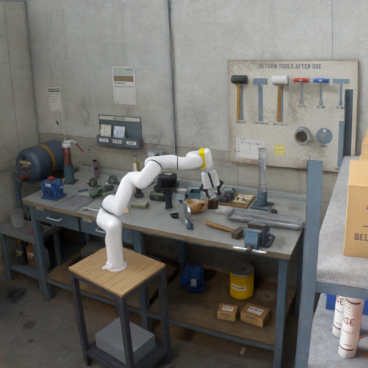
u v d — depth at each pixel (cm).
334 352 107.0
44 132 379.2
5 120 347.4
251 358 248.0
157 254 344.5
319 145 264.3
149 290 294.0
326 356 105.9
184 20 294.3
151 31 308.1
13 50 352.2
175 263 328.8
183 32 296.4
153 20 305.7
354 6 240.8
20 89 361.4
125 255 246.9
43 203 293.7
